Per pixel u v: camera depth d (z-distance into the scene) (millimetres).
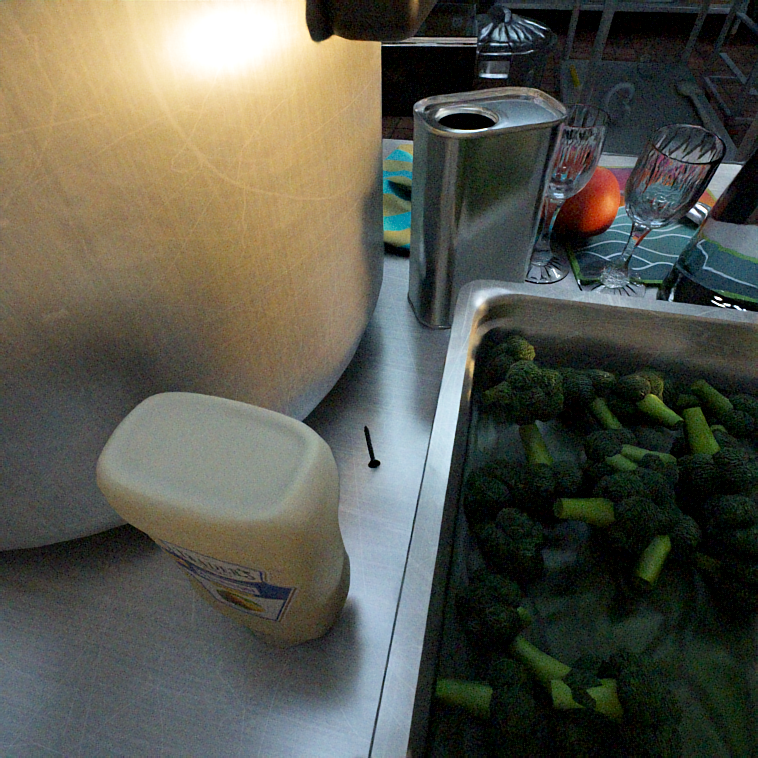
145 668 228
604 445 251
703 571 238
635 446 258
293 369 248
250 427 146
